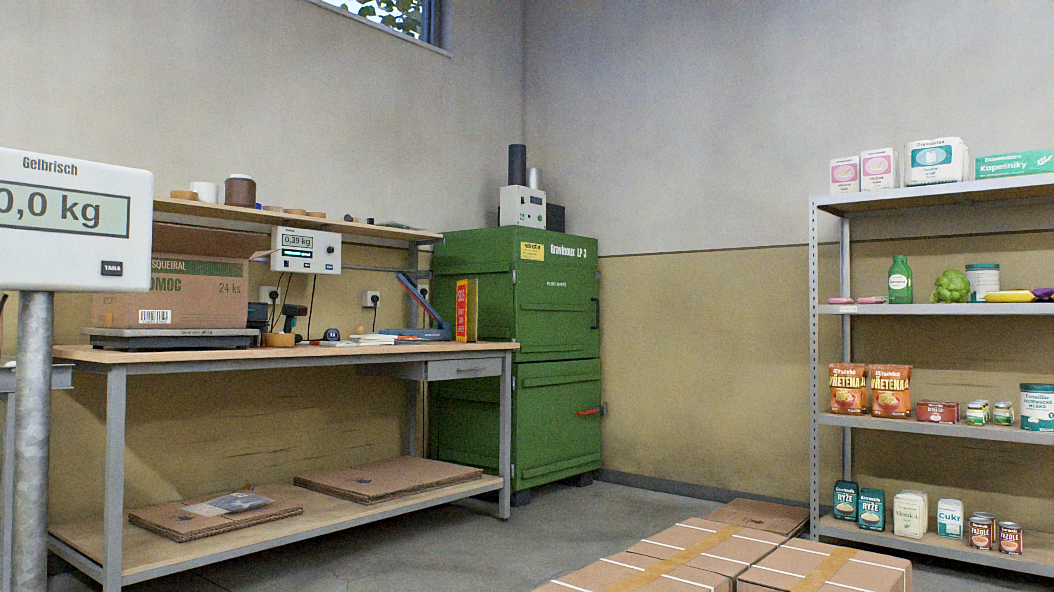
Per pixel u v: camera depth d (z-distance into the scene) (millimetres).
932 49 3283
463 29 4448
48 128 2686
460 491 3245
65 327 2720
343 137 3736
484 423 3856
